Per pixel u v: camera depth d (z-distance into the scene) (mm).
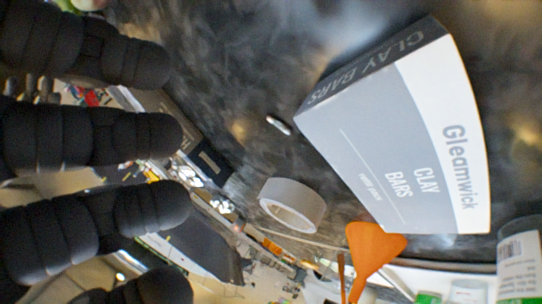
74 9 202
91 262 4362
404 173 103
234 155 345
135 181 3964
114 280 4702
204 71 211
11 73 2856
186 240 4380
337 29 108
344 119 101
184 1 144
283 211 351
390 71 69
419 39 60
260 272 9340
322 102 102
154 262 4937
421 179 98
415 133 81
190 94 268
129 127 55
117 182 3660
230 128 279
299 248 727
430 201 105
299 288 10556
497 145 88
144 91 281
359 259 263
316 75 143
